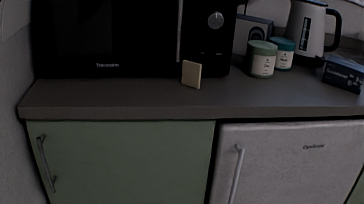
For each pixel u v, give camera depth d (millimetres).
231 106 611
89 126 612
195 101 620
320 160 757
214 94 657
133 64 682
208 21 632
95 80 684
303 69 867
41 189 711
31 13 619
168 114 600
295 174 767
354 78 720
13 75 553
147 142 652
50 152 633
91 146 638
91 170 672
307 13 838
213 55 697
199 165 704
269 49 727
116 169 679
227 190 757
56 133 610
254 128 669
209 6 637
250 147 693
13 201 495
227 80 735
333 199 872
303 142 712
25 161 615
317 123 699
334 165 780
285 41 820
